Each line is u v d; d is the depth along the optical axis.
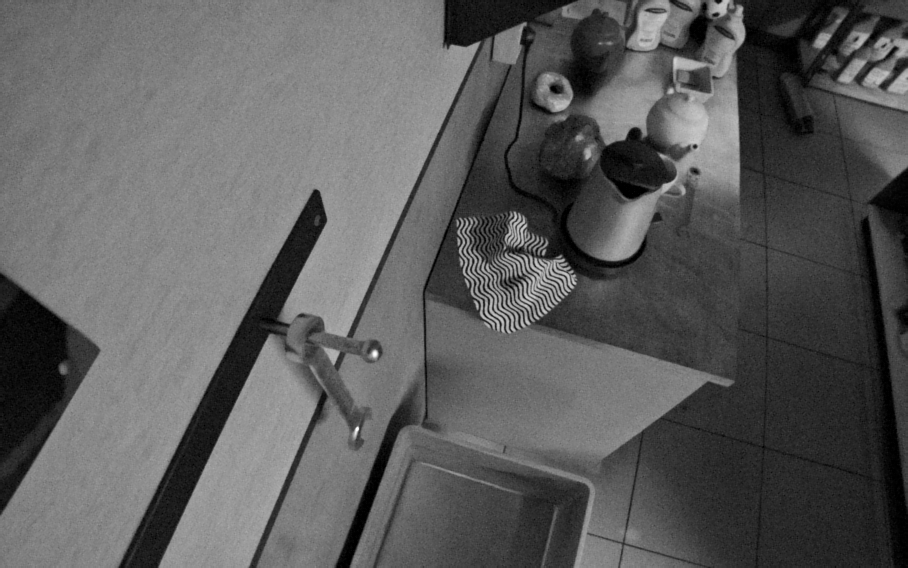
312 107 0.357
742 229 2.190
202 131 0.249
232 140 0.277
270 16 0.273
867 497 1.632
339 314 0.551
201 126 0.247
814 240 2.167
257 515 0.467
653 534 1.592
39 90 0.157
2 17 0.139
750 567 1.534
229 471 0.385
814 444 1.725
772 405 1.799
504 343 1.079
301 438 0.537
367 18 0.398
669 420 1.781
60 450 0.209
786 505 1.625
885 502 1.623
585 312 0.978
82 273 0.199
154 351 0.260
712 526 1.599
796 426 1.759
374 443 0.957
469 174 1.172
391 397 0.997
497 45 0.971
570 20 1.439
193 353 0.298
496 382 1.278
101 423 0.232
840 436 1.737
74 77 0.169
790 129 2.516
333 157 0.419
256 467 0.436
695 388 0.982
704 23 1.397
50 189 0.173
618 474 1.690
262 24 0.269
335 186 0.441
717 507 1.629
